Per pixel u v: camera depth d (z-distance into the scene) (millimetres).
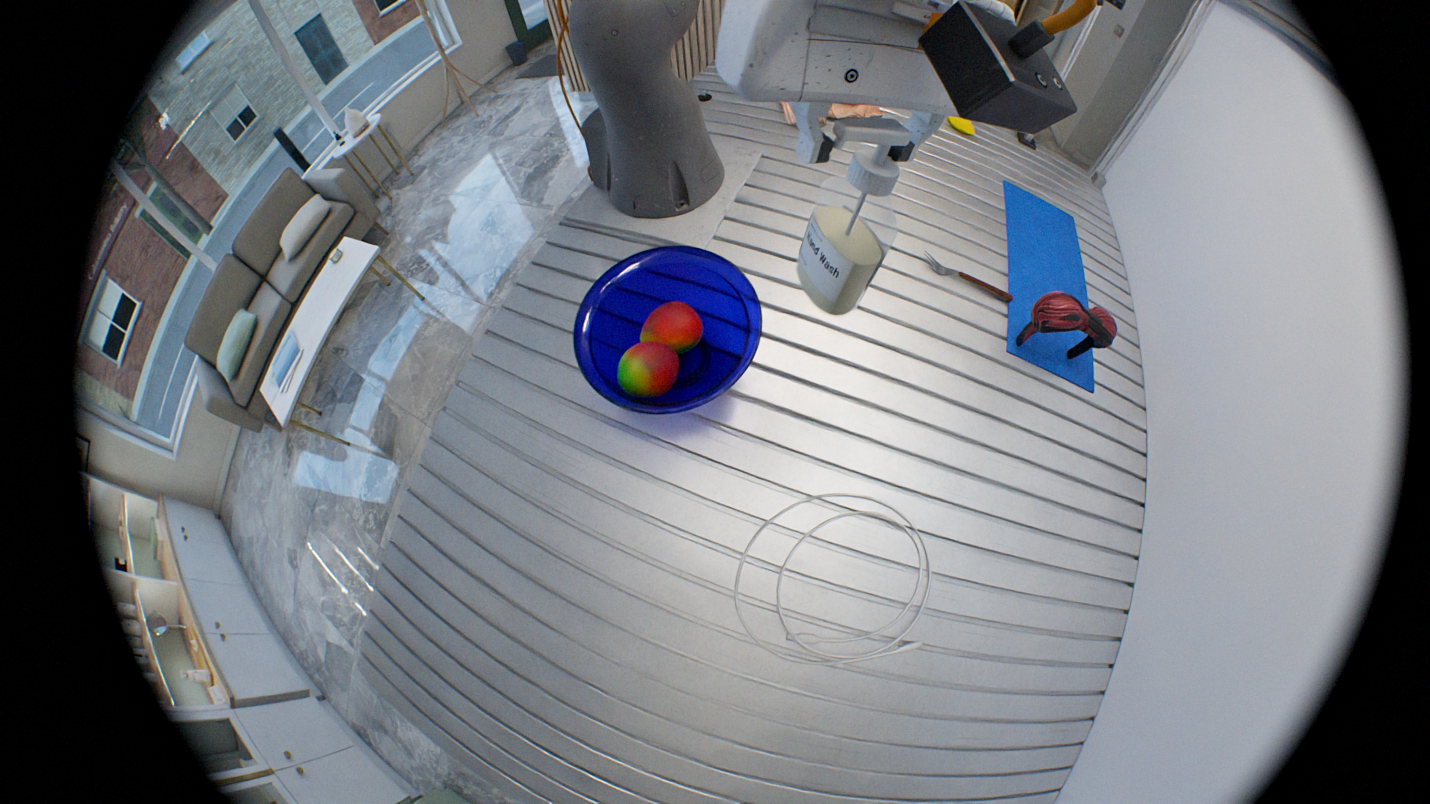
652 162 598
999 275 664
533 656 424
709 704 409
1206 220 396
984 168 797
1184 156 437
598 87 451
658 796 343
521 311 632
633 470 544
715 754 377
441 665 399
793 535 510
